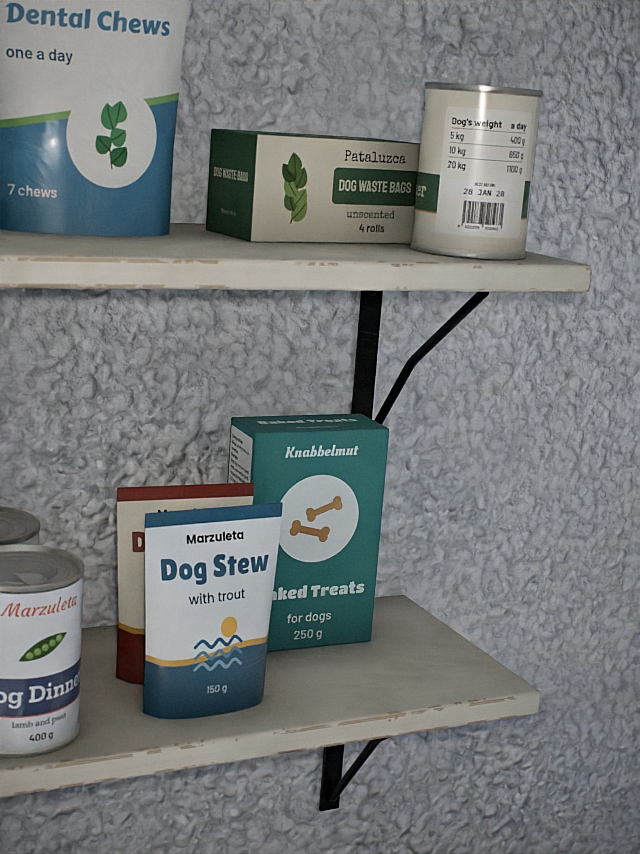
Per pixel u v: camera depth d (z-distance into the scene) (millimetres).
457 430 1138
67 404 985
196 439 1036
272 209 892
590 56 1107
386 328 1085
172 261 776
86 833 1076
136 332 994
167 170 884
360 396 1083
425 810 1224
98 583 1028
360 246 914
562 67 1098
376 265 834
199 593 881
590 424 1199
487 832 1265
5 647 805
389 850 1217
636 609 1276
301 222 905
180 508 931
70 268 750
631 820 1342
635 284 1182
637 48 1126
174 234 902
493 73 1072
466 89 867
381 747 1185
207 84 973
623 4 1109
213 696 896
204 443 1039
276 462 973
